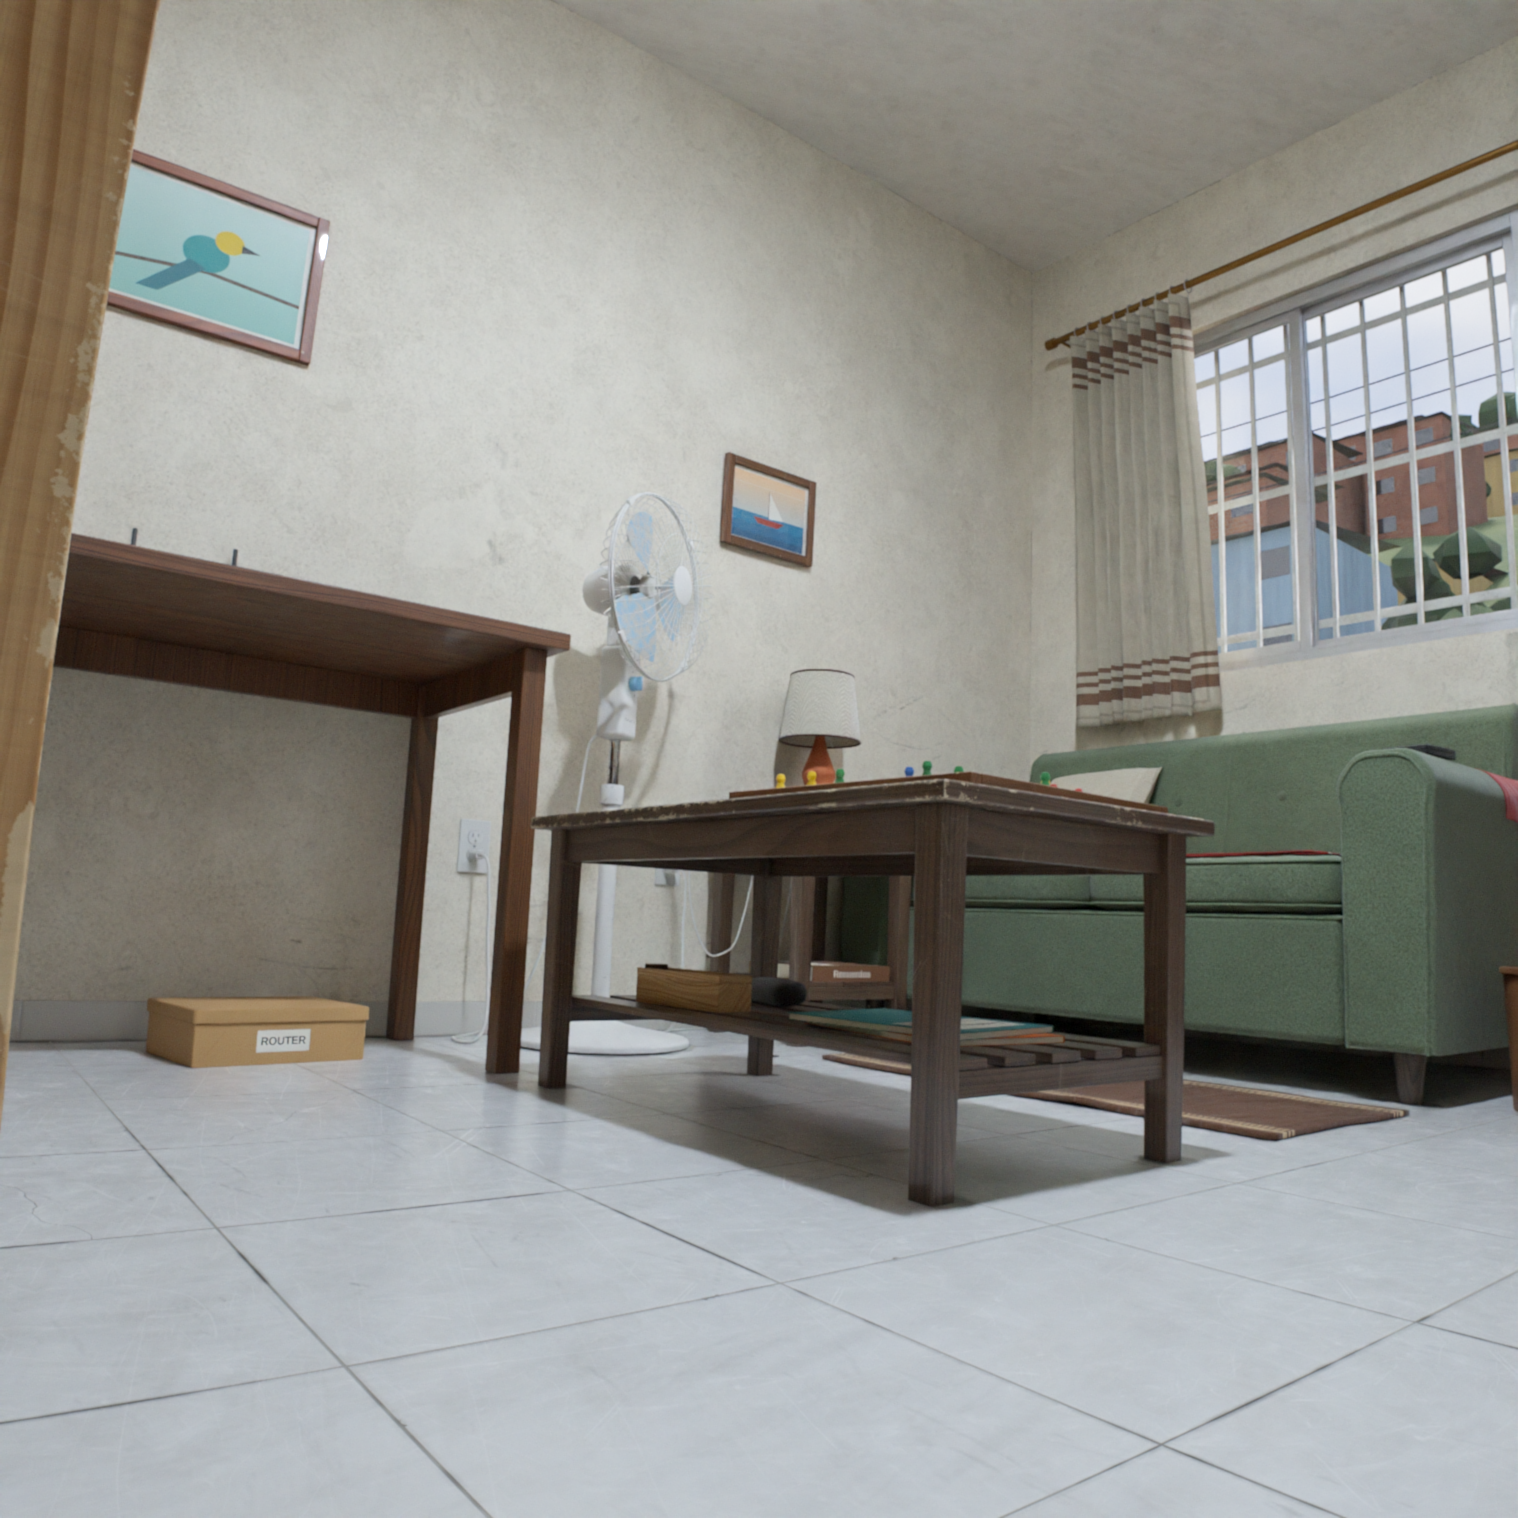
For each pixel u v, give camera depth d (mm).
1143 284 3483
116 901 2015
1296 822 2697
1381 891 1921
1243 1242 1008
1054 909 2564
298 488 2276
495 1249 904
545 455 2634
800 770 3037
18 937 369
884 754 3233
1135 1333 768
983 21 2751
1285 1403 652
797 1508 519
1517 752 2380
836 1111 1651
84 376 393
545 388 2648
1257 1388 675
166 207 2138
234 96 2245
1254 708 3041
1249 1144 1493
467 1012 2404
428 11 2528
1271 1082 2144
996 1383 676
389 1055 2016
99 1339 664
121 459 2074
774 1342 731
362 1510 495
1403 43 2715
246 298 2227
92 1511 473
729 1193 1130
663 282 2884
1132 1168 1320
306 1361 657
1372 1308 828
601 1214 1028
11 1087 1467
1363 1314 814
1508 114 2656
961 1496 535
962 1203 1126
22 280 381
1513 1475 558
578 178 2748
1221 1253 971
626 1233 970
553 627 2613
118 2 406
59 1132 1222
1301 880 2060
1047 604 3646
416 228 2475
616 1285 831
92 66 399
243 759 2172
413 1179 1120
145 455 2100
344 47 2398
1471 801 1977
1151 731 3288
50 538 383
